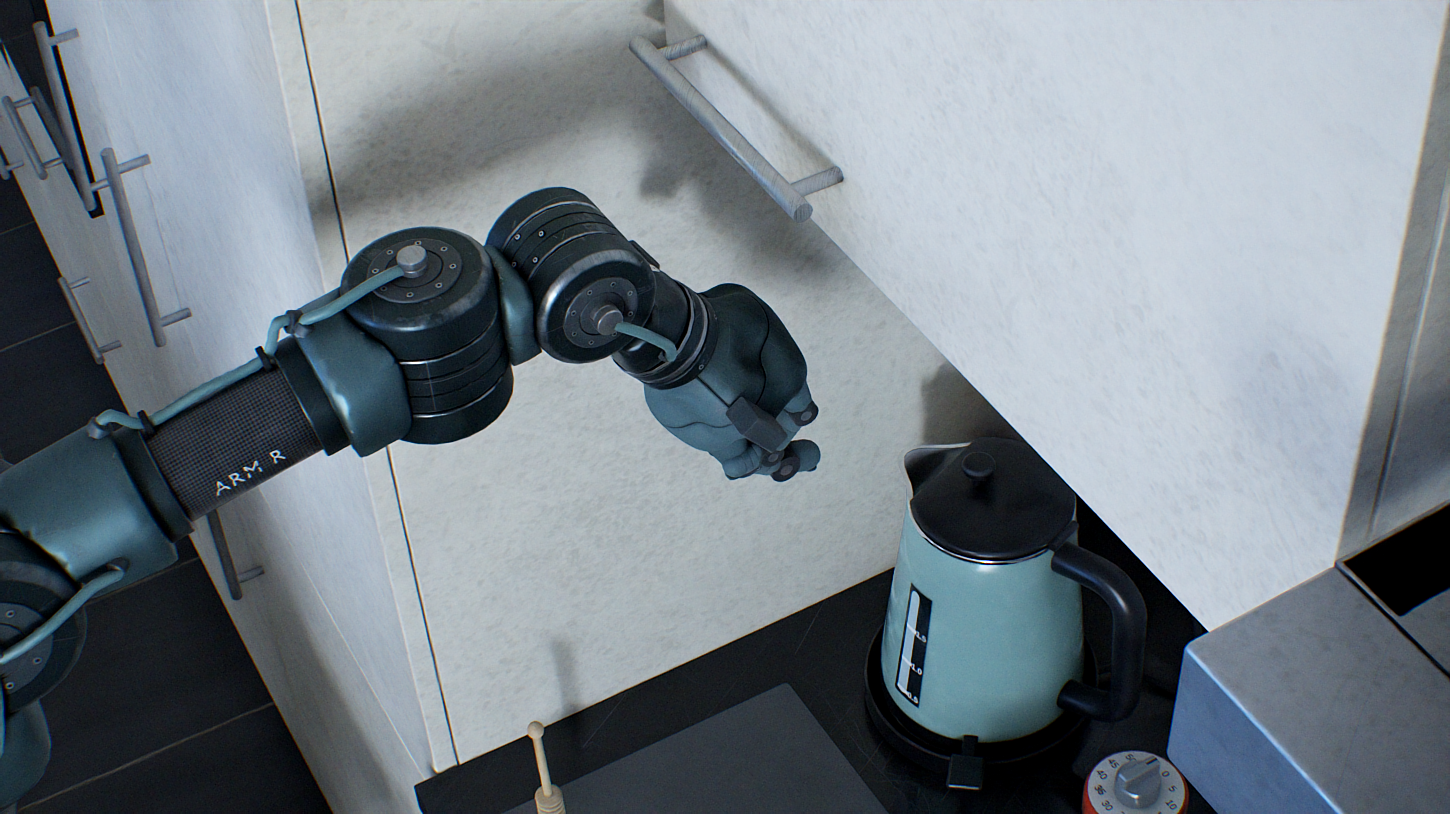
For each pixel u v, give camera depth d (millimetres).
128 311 2477
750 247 1458
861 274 1531
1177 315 906
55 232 3079
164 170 1756
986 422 1710
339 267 1290
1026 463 1529
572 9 1263
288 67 1187
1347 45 737
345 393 1075
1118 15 860
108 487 1048
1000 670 1537
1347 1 727
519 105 1286
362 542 1521
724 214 1427
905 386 1631
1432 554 753
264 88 1239
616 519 1552
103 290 2683
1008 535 1480
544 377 1431
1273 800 711
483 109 1274
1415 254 760
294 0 1164
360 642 1725
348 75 1210
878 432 1647
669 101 1345
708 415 1227
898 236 1122
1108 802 1542
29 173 3147
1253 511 908
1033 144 961
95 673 2871
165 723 2804
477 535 1488
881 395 1622
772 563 1676
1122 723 1630
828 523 1682
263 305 1532
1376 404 807
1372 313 782
